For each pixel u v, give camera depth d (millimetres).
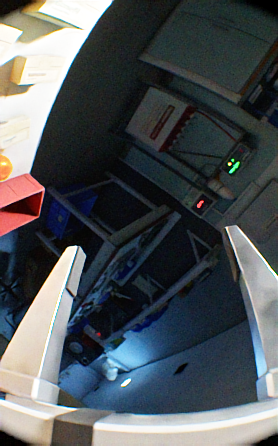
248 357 1690
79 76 1224
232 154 1588
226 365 1866
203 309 2714
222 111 1781
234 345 2126
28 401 58
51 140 1536
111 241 1736
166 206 2421
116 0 780
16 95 337
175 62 1294
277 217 1799
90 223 1807
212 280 2496
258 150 1771
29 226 2129
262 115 1613
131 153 2392
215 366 2017
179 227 2455
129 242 1792
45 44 280
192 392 1819
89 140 1890
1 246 1949
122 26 1032
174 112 1737
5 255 2105
